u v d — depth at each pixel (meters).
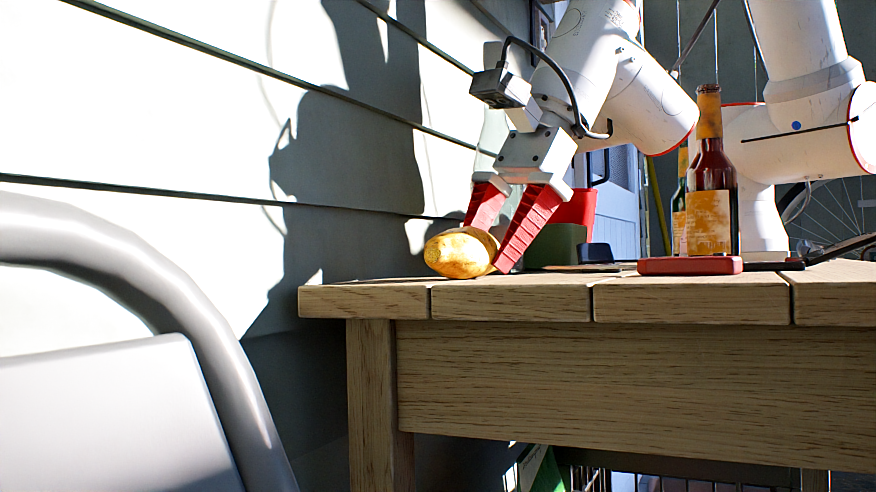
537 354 0.544
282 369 0.606
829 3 0.835
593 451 0.988
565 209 1.041
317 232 0.663
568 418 0.534
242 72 0.571
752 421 0.480
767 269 0.636
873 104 0.858
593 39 0.684
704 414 0.493
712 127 0.846
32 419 0.172
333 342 0.684
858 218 2.576
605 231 1.865
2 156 0.375
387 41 0.806
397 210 0.802
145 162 0.466
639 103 0.727
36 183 0.402
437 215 0.906
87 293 0.425
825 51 0.840
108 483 0.179
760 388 0.478
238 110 0.561
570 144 0.674
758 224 0.958
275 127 0.604
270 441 0.225
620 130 0.770
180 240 0.500
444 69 0.962
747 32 2.731
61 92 0.413
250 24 0.573
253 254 0.573
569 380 0.534
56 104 0.409
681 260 0.587
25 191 0.396
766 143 0.917
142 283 0.218
